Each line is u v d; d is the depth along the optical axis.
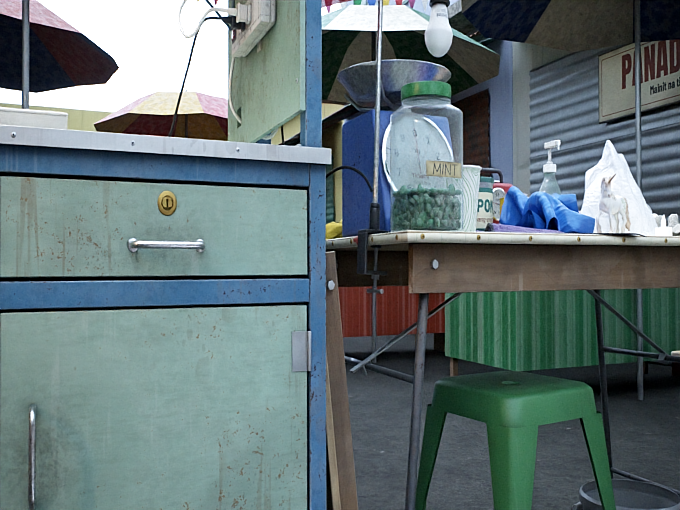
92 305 0.980
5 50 6.334
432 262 1.255
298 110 1.132
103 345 0.987
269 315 1.089
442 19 1.421
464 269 1.289
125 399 0.999
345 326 6.078
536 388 1.467
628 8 5.210
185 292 1.034
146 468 1.009
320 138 1.138
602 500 1.473
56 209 0.965
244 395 1.071
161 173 1.022
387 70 1.471
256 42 1.346
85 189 0.980
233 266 1.066
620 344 4.347
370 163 1.476
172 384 1.026
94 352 0.982
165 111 7.779
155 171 1.018
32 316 0.950
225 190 1.063
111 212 0.994
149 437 1.012
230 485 1.060
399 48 6.703
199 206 1.046
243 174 1.073
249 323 1.075
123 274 1.000
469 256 1.294
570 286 1.391
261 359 1.082
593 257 1.417
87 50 6.053
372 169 1.467
